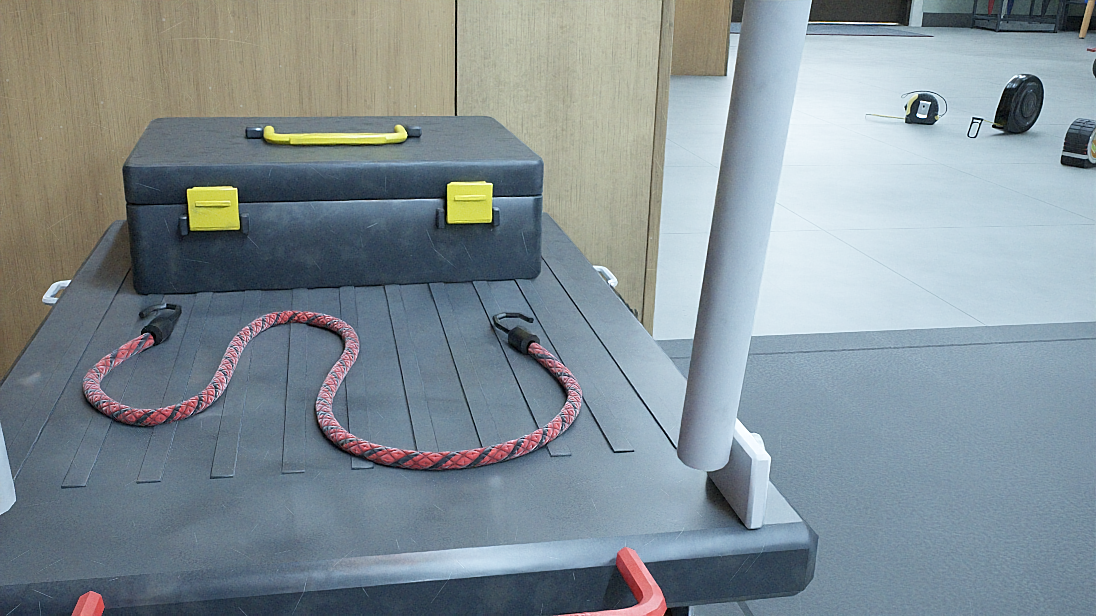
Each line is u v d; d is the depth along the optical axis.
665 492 0.468
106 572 0.396
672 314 1.156
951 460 0.845
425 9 0.883
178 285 0.695
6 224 0.872
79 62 0.844
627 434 0.522
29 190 0.867
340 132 0.798
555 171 0.950
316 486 0.463
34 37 0.831
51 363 0.582
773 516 0.451
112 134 0.866
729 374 0.422
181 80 0.863
